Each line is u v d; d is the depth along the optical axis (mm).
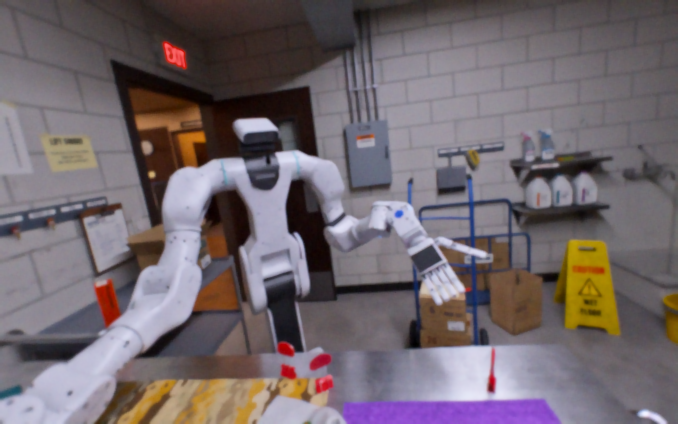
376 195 2640
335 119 2545
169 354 1458
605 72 2258
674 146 2306
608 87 2275
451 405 575
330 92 2505
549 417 528
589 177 2273
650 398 1437
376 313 2464
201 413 632
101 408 487
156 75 1911
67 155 1298
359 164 2492
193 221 775
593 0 2173
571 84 2297
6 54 1113
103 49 1542
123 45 1675
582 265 1980
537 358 672
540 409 546
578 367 633
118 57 1631
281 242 990
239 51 2519
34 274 1131
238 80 2567
